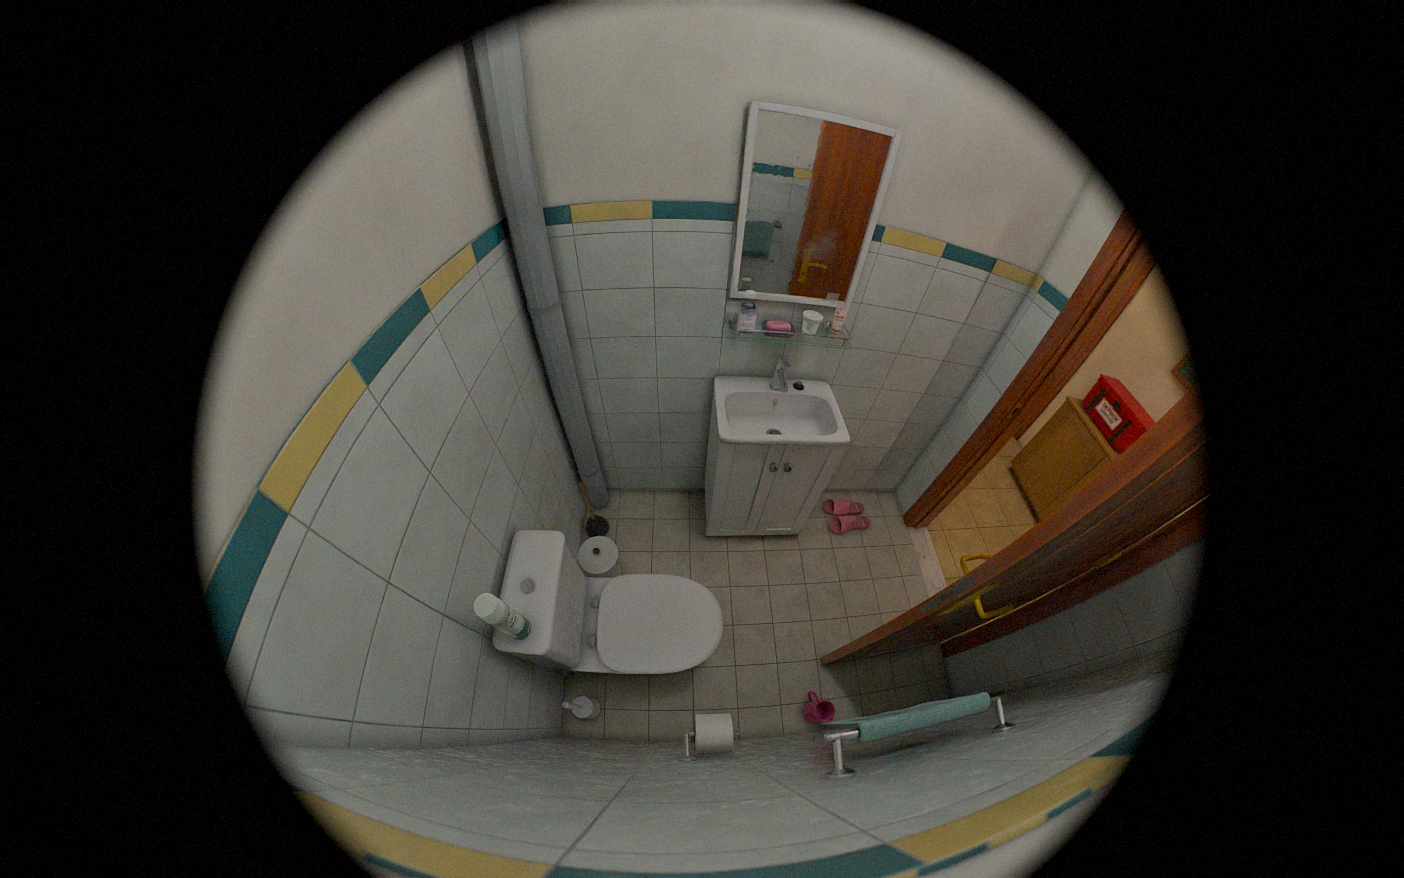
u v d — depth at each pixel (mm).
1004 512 2155
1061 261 852
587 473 1770
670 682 1530
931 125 651
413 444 598
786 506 1669
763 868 179
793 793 389
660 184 853
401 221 462
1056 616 962
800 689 1525
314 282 319
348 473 430
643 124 707
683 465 1945
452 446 740
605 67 570
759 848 217
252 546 259
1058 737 301
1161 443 289
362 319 430
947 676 1534
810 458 1382
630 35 509
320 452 372
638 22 483
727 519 1749
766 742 1155
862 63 547
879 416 1660
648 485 2086
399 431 553
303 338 323
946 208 851
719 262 1064
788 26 491
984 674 1287
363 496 464
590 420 1643
